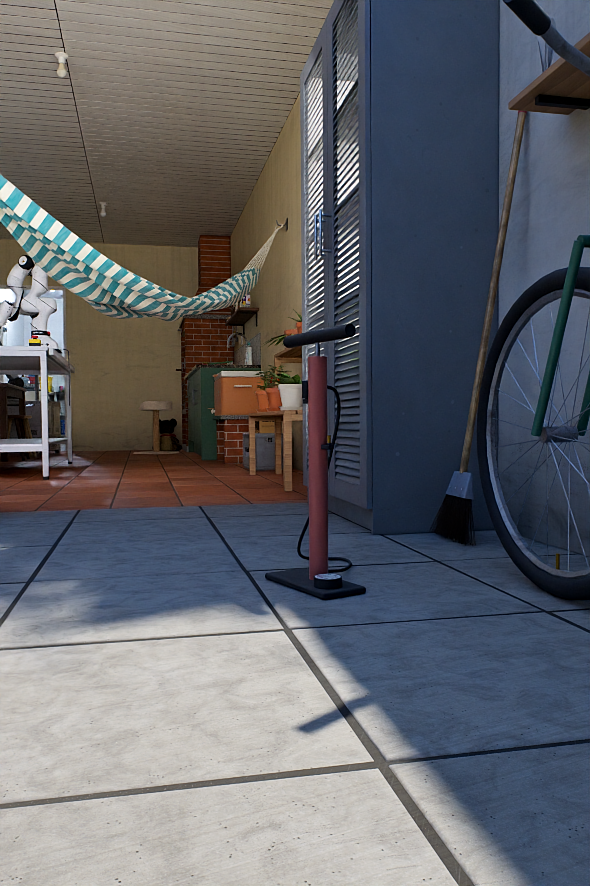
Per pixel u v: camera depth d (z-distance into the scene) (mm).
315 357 1528
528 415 2143
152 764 753
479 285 2290
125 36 4309
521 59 2150
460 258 2274
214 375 6324
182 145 6010
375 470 2240
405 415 2254
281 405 4220
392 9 2199
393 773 732
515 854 590
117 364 9355
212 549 2018
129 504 3157
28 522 2600
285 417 3655
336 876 566
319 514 1540
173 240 9136
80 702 922
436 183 2248
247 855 593
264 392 4567
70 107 5270
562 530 1979
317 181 2836
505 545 1608
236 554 1943
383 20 2194
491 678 992
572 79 1716
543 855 588
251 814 655
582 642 1150
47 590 1536
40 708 903
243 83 4917
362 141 2223
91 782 716
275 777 726
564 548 1971
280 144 5761
